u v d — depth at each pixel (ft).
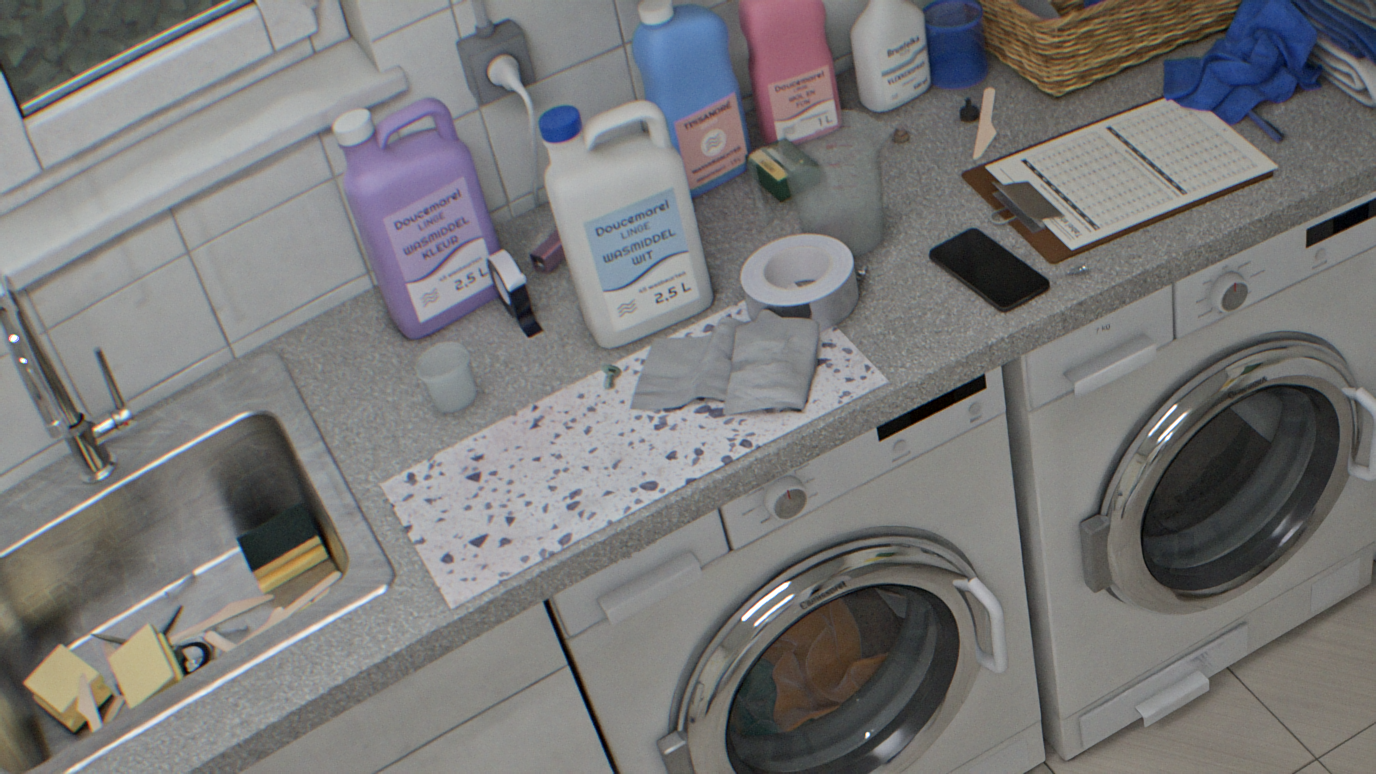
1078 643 8.660
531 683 6.593
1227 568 8.846
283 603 6.803
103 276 6.273
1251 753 9.361
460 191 6.555
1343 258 7.929
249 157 6.326
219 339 6.828
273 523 6.862
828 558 7.211
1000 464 7.595
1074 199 7.245
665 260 6.612
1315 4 7.581
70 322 6.294
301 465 6.467
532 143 6.836
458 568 6.115
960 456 7.413
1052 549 8.074
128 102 6.169
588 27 7.007
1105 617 8.655
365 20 6.331
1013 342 6.817
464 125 6.947
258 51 6.416
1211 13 7.875
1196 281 7.453
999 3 7.530
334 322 6.968
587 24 6.994
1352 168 7.383
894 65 7.520
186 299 6.602
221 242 6.548
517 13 6.750
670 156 6.352
